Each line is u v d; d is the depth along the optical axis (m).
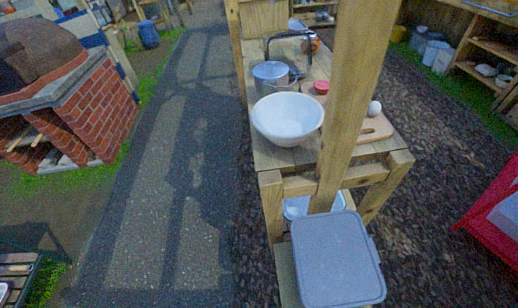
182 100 2.390
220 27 4.205
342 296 0.440
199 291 1.071
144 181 1.640
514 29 1.640
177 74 2.886
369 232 1.179
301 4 3.240
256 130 0.661
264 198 0.574
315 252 0.517
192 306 1.022
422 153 1.506
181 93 2.502
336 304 0.431
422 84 2.123
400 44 2.863
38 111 1.382
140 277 1.142
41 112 1.405
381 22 0.256
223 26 4.229
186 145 1.868
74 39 1.479
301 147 0.593
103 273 1.170
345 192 0.996
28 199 1.638
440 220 1.155
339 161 0.482
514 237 0.880
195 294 1.062
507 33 1.674
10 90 1.218
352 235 0.532
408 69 2.360
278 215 0.667
